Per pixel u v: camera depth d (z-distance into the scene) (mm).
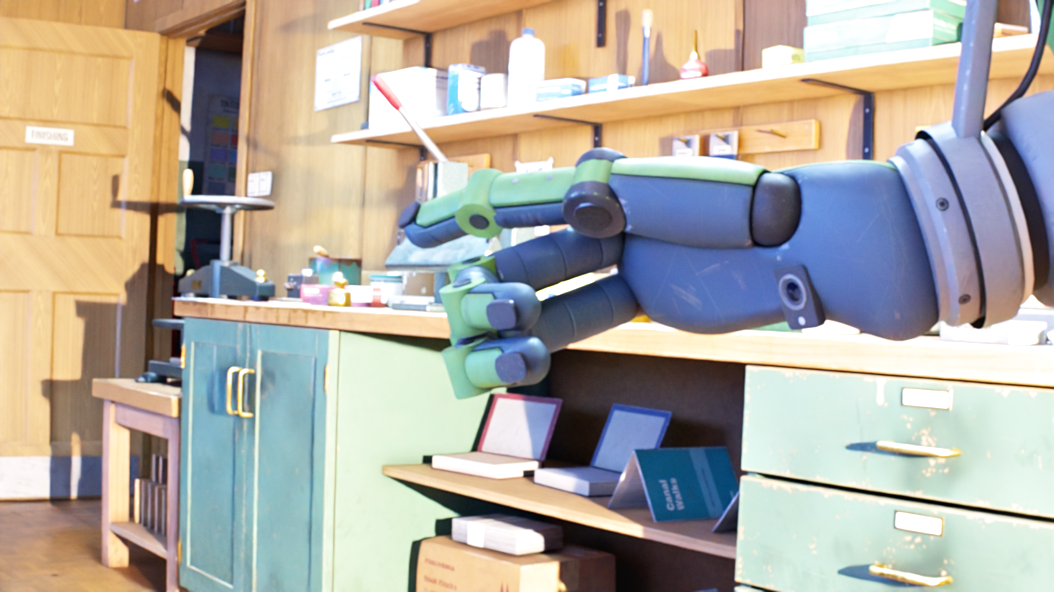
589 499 2673
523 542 2898
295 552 3127
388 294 3651
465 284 396
